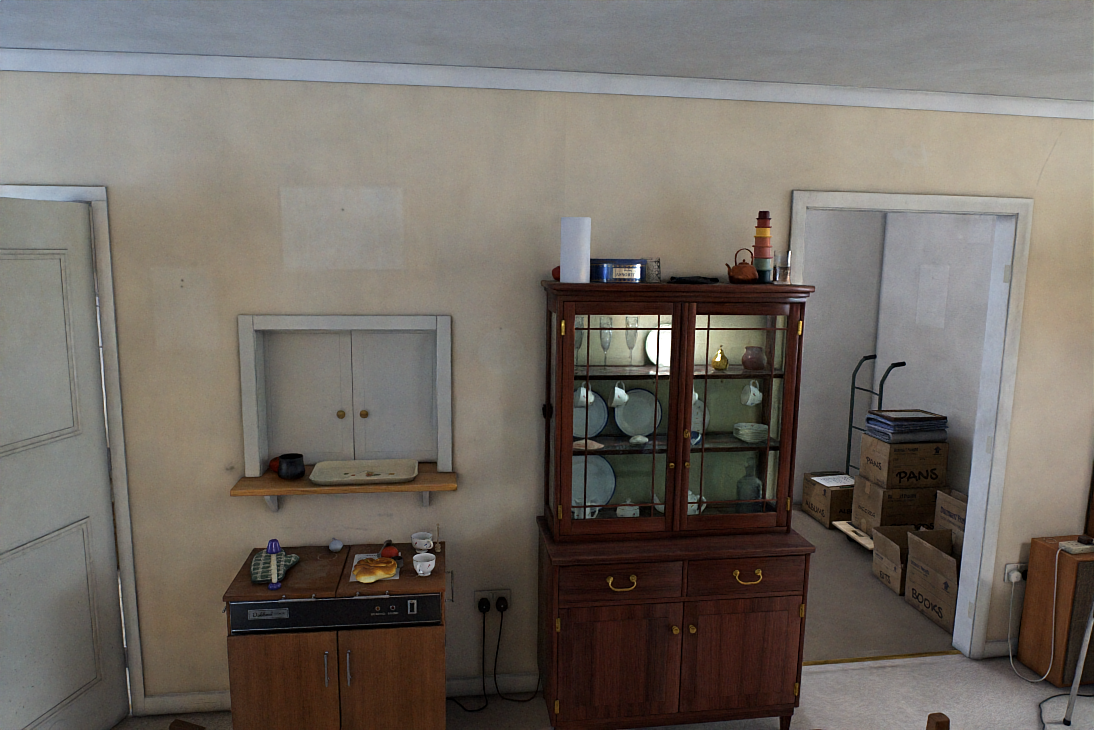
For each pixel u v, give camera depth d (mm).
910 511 4573
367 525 2980
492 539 3062
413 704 2612
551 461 3021
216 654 2973
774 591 2782
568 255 2638
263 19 2182
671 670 2767
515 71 2750
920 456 4543
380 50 2514
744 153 2967
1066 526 3447
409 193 2810
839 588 4213
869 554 4702
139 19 2185
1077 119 3146
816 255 5380
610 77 2807
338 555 2814
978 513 3413
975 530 3432
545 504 3008
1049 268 3233
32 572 2484
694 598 2737
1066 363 3316
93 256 2680
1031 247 3206
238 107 2681
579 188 2897
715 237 3002
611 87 2843
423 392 3061
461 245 2866
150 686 2955
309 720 2567
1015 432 3332
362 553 2837
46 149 2612
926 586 3879
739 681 2811
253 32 2314
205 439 2841
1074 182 3189
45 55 2534
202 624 2947
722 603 2755
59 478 2581
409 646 2577
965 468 4592
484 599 3073
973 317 4513
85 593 2713
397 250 2836
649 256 2976
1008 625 3485
